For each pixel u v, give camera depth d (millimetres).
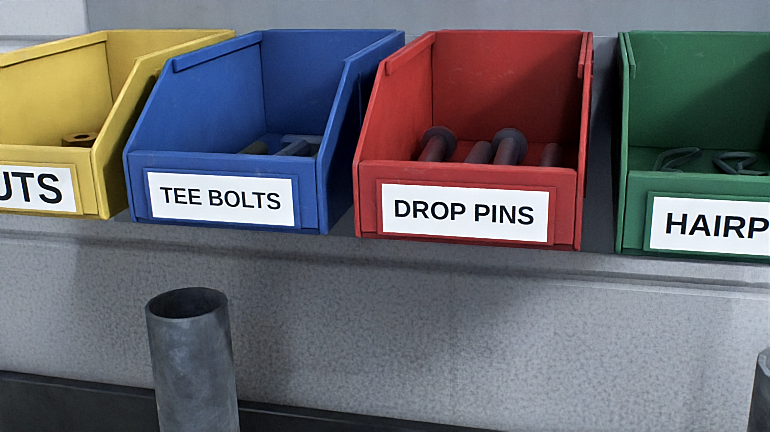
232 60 520
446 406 631
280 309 640
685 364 574
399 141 458
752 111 497
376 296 616
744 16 493
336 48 547
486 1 527
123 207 439
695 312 560
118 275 668
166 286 660
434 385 628
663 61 500
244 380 670
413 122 492
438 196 372
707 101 501
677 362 574
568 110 524
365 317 624
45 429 723
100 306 682
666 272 556
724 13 495
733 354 563
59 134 544
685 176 345
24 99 508
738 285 547
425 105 524
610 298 572
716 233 347
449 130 495
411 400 637
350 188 432
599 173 544
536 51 516
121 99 432
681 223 349
